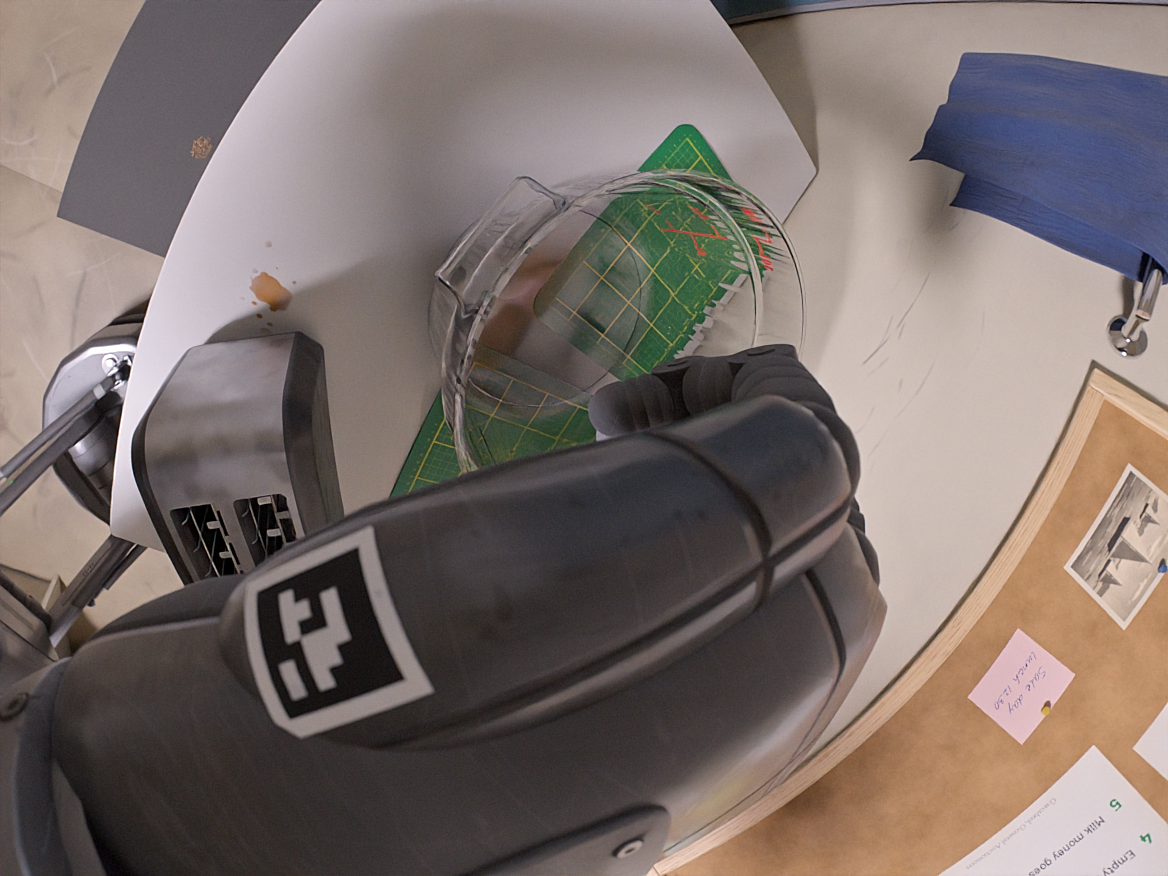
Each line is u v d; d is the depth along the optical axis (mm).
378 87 269
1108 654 161
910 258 409
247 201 270
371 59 250
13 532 652
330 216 316
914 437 371
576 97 347
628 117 380
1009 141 253
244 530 254
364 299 374
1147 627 140
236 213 270
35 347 550
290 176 278
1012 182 246
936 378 365
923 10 406
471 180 358
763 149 467
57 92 320
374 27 232
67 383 507
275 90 227
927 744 254
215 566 289
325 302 356
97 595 545
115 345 548
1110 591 174
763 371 63
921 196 405
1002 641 241
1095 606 183
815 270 508
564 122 359
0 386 513
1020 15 261
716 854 338
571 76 332
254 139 243
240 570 302
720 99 403
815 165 543
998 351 314
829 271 492
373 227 341
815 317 494
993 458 302
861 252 462
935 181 390
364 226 337
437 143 323
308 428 257
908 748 265
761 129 448
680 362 92
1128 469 182
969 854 175
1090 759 139
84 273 567
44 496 697
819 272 503
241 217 274
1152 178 131
